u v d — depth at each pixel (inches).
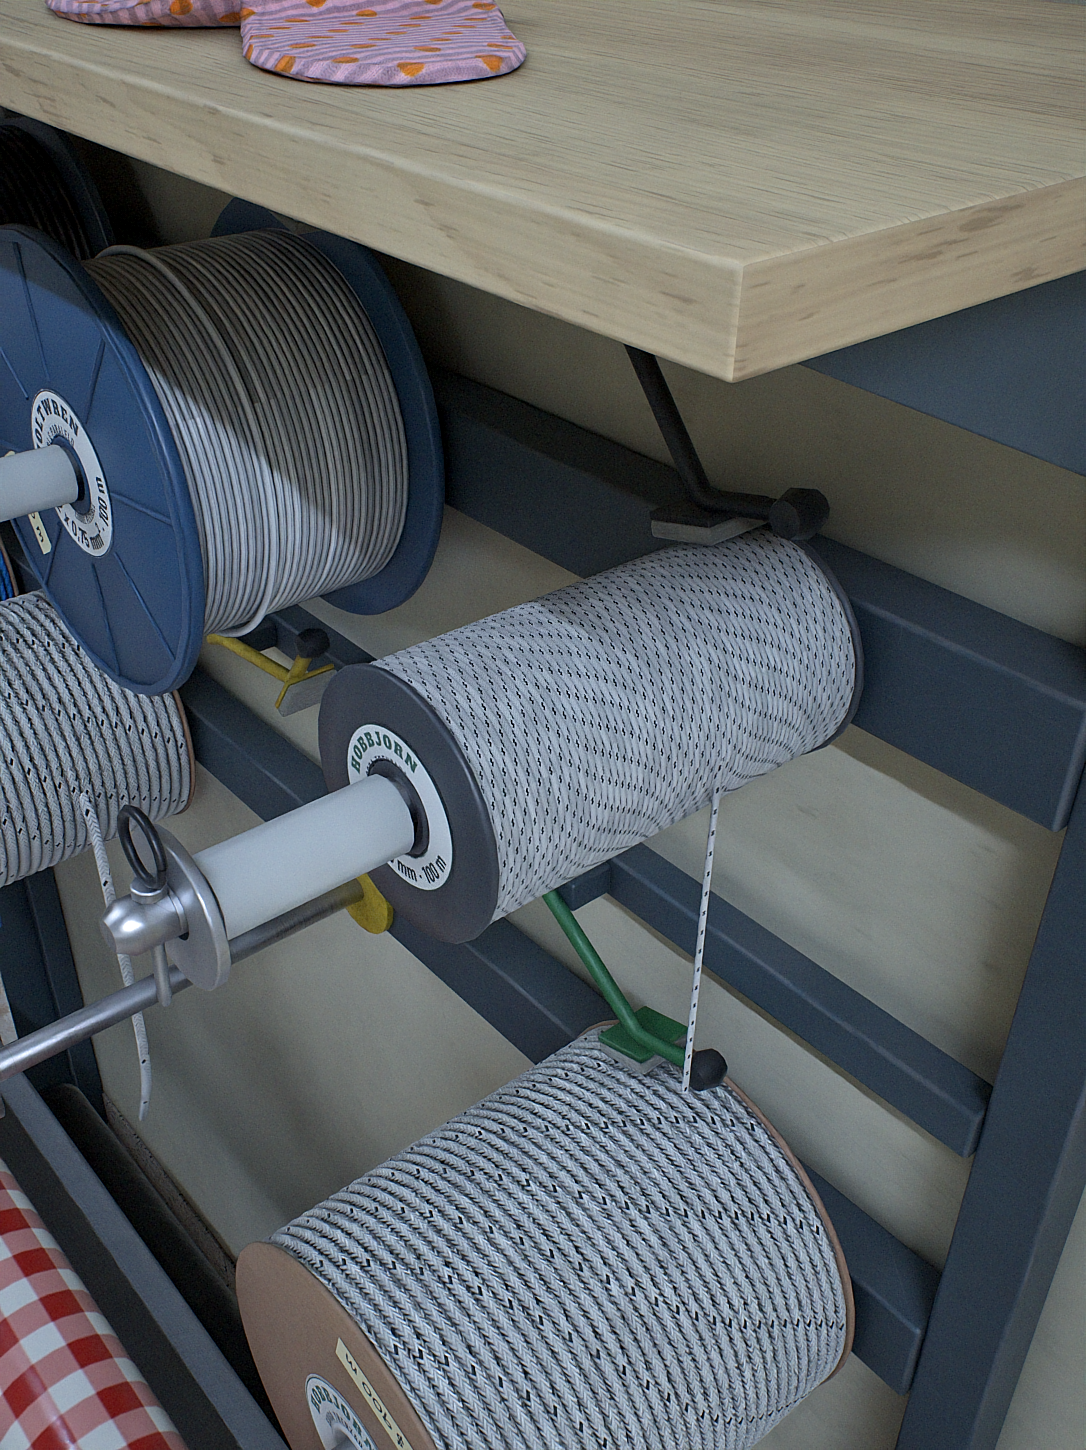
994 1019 26.60
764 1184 29.02
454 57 13.56
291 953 54.18
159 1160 83.03
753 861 30.44
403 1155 30.15
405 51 13.55
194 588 27.63
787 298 8.91
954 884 26.14
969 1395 28.75
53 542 32.69
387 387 30.16
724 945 29.36
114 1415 40.14
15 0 17.75
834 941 29.33
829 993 27.98
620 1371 26.33
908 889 27.11
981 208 9.87
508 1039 38.61
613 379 28.41
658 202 9.73
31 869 47.70
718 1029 33.75
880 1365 30.45
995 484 22.40
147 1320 52.66
